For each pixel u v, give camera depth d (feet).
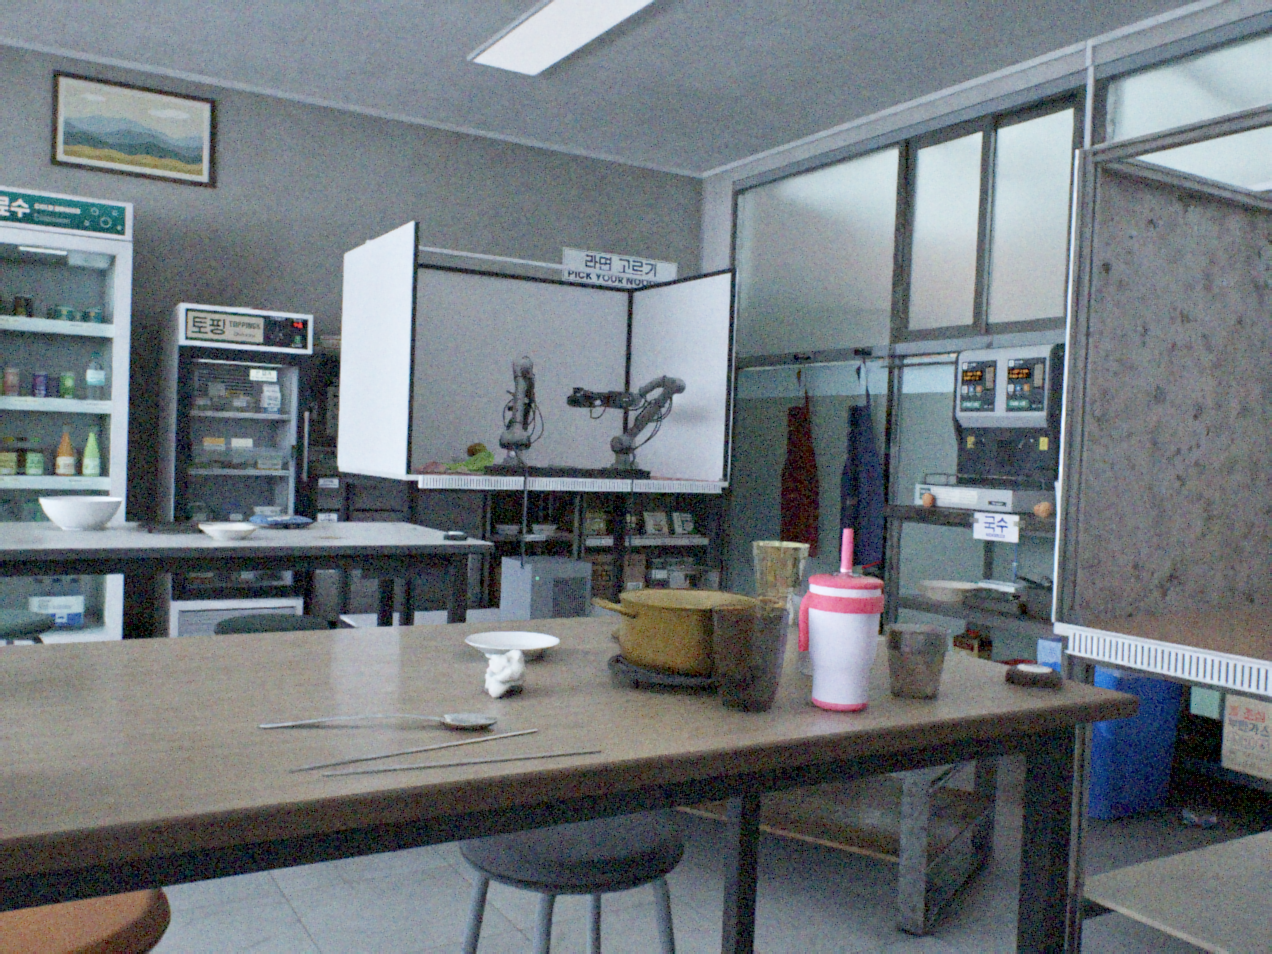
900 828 8.571
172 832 2.550
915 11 13.891
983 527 13.381
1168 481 7.377
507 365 17.601
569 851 5.019
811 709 3.908
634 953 7.437
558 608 15.470
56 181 16.586
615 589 18.578
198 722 3.405
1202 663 5.919
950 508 14.426
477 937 5.466
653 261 21.939
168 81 17.308
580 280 21.131
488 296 17.386
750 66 16.106
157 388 17.428
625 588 20.384
